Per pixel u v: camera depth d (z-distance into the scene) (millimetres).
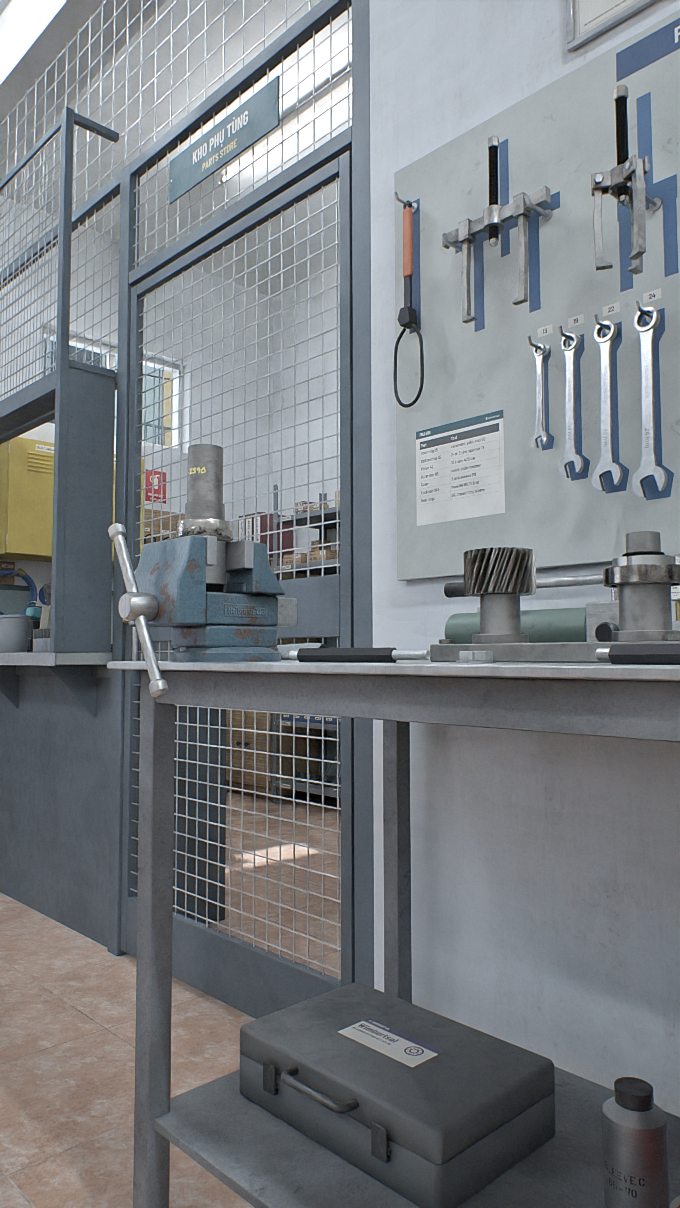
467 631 1405
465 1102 1058
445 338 1626
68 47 3105
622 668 659
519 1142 1099
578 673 687
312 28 2027
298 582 1955
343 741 1820
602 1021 1346
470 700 820
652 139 1331
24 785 3037
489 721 803
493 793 1520
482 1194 1036
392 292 1767
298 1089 1126
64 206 2549
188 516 1152
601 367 1350
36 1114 1620
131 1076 1766
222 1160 1106
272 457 5896
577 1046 1376
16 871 3053
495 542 1517
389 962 1587
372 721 1752
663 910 1282
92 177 4472
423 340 1668
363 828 1756
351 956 1773
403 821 1600
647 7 1372
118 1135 1548
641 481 1287
